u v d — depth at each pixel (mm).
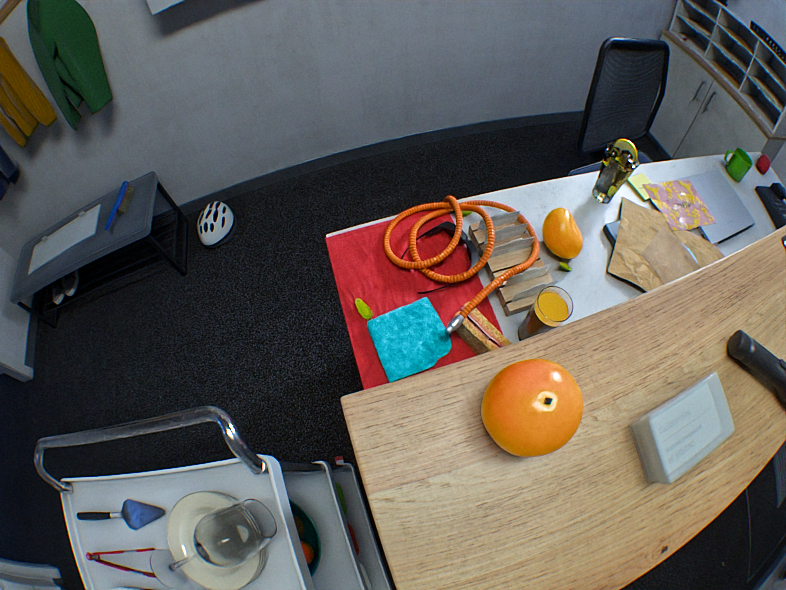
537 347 312
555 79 1674
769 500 898
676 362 292
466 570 236
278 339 1491
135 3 783
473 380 305
